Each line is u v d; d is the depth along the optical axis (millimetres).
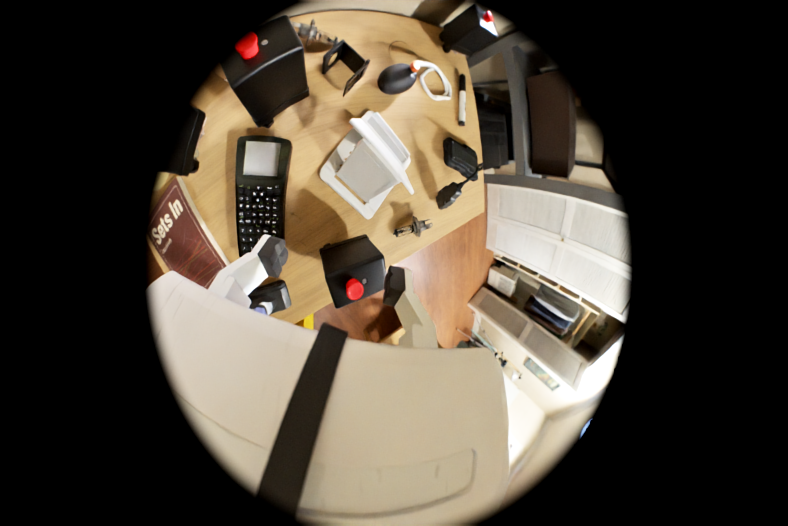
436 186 330
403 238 340
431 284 1709
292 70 85
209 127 103
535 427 1293
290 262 248
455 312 2247
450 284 1894
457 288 2014
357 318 1402
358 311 1378
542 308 1545
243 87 63
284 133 171
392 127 240
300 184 213
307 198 226
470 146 331
